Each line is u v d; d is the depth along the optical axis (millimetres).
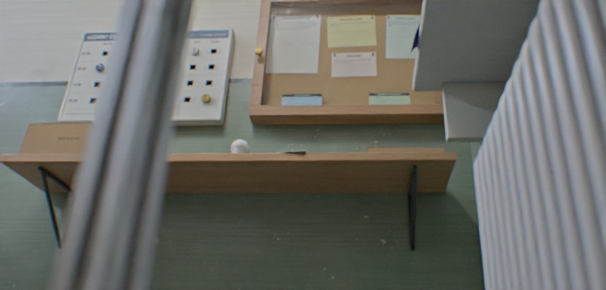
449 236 1767
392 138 1940
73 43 2209
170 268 1761
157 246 1797
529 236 689
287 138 1960
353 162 1624
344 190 1833
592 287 488
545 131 649
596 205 509
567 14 560
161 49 399
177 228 1823
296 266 1745
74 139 1699
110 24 2245
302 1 2164
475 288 1687
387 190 1827
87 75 2077
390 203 1828
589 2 507
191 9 449
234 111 2022
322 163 1635
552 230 600
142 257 349
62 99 2084
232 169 1687
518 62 756
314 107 1933
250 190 1848
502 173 828
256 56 2048
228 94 2058
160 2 411
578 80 526
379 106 1923
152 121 378
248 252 1774
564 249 584
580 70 528
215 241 1796
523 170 727
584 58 532
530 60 698
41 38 2230
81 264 329
